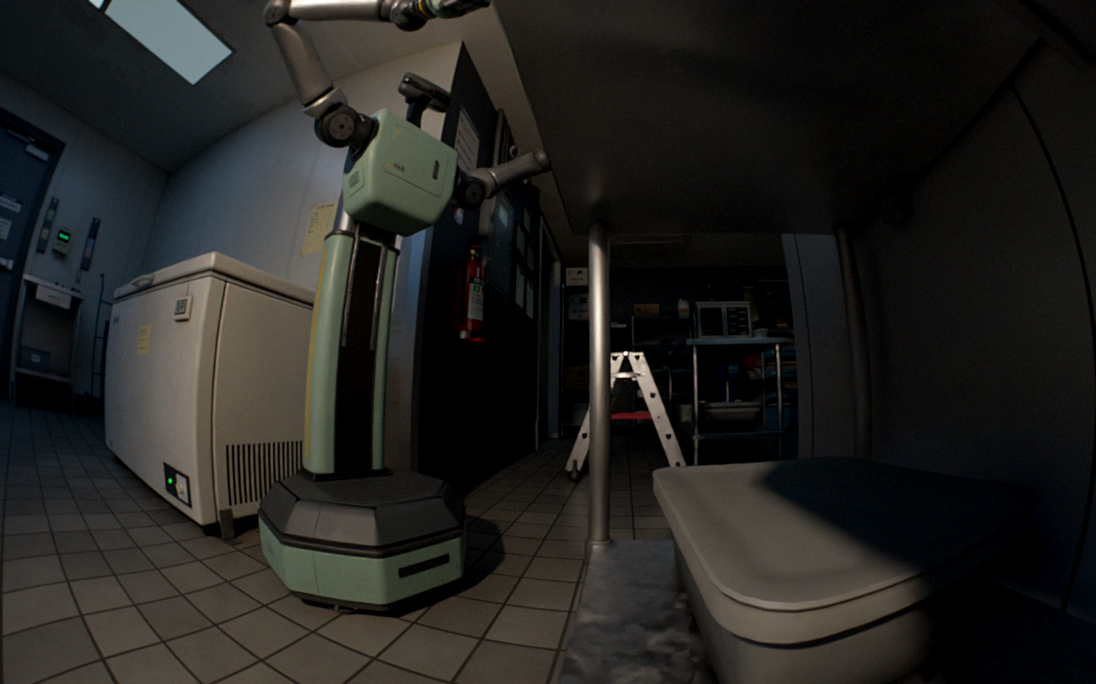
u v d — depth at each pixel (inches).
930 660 5.07
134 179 73.30
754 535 10.31
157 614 10.95
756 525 11.20
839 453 29.30
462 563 30.92
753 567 8.01
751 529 10.89
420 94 38.28
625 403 211.55
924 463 17.21
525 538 47.33
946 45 6.94
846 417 28.68
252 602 20.21
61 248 40.35
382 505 27.55
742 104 15.09
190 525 28.94
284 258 66.45
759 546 9.37
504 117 98.36
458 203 44.73
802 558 7.98
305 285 63.92
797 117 15.19
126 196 71.10
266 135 77.40
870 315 25.23
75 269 50.18
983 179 10.87
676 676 9.93
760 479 17.99
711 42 11.80
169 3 27.29
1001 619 3.87
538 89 15.19
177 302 31.40
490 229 84.62
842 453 28.76
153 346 32.64
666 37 11.89
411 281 59.53
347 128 30.46
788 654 6.10
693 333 212.01
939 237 16.08
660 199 24.94
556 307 195.19
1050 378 6.71
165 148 77.25
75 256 49.43
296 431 44.85
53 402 37.72
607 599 16.55
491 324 93.90
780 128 16.28
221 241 72.94
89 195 51.28
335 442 34.27
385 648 20.15
